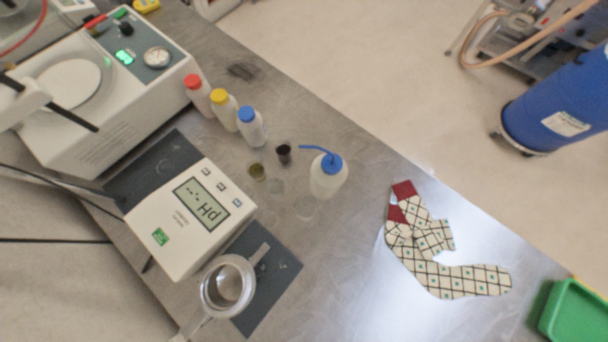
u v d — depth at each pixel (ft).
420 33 6.231
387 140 5.001
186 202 1.531
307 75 5.690
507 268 1.536
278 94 2.082
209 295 0.924
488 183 4.628
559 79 3.642
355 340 1.389
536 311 1.443
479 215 1.669
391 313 1.441
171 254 1.378
